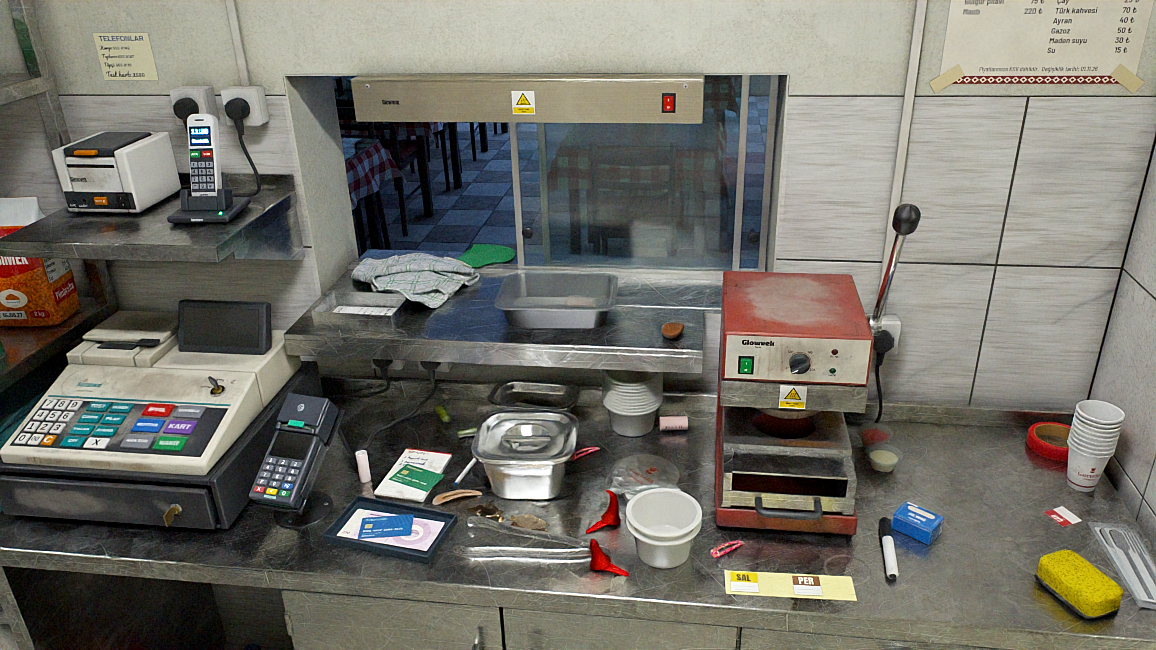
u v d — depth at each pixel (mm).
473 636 1407
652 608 1303
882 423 1706
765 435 1450
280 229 1667
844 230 1597
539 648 1398
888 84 1477
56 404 1546
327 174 1814
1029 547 1378
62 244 1477
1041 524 1426
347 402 1833
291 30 1578
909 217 1205
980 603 1274
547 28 1515
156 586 1966
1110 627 1226
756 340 1331
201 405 1522
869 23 1440
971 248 1579
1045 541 1389
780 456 1409
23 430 1504
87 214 1607
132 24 1615
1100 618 1242
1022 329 1631
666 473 1552
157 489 1425
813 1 1438
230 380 1564
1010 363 1664
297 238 1738
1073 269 1570
